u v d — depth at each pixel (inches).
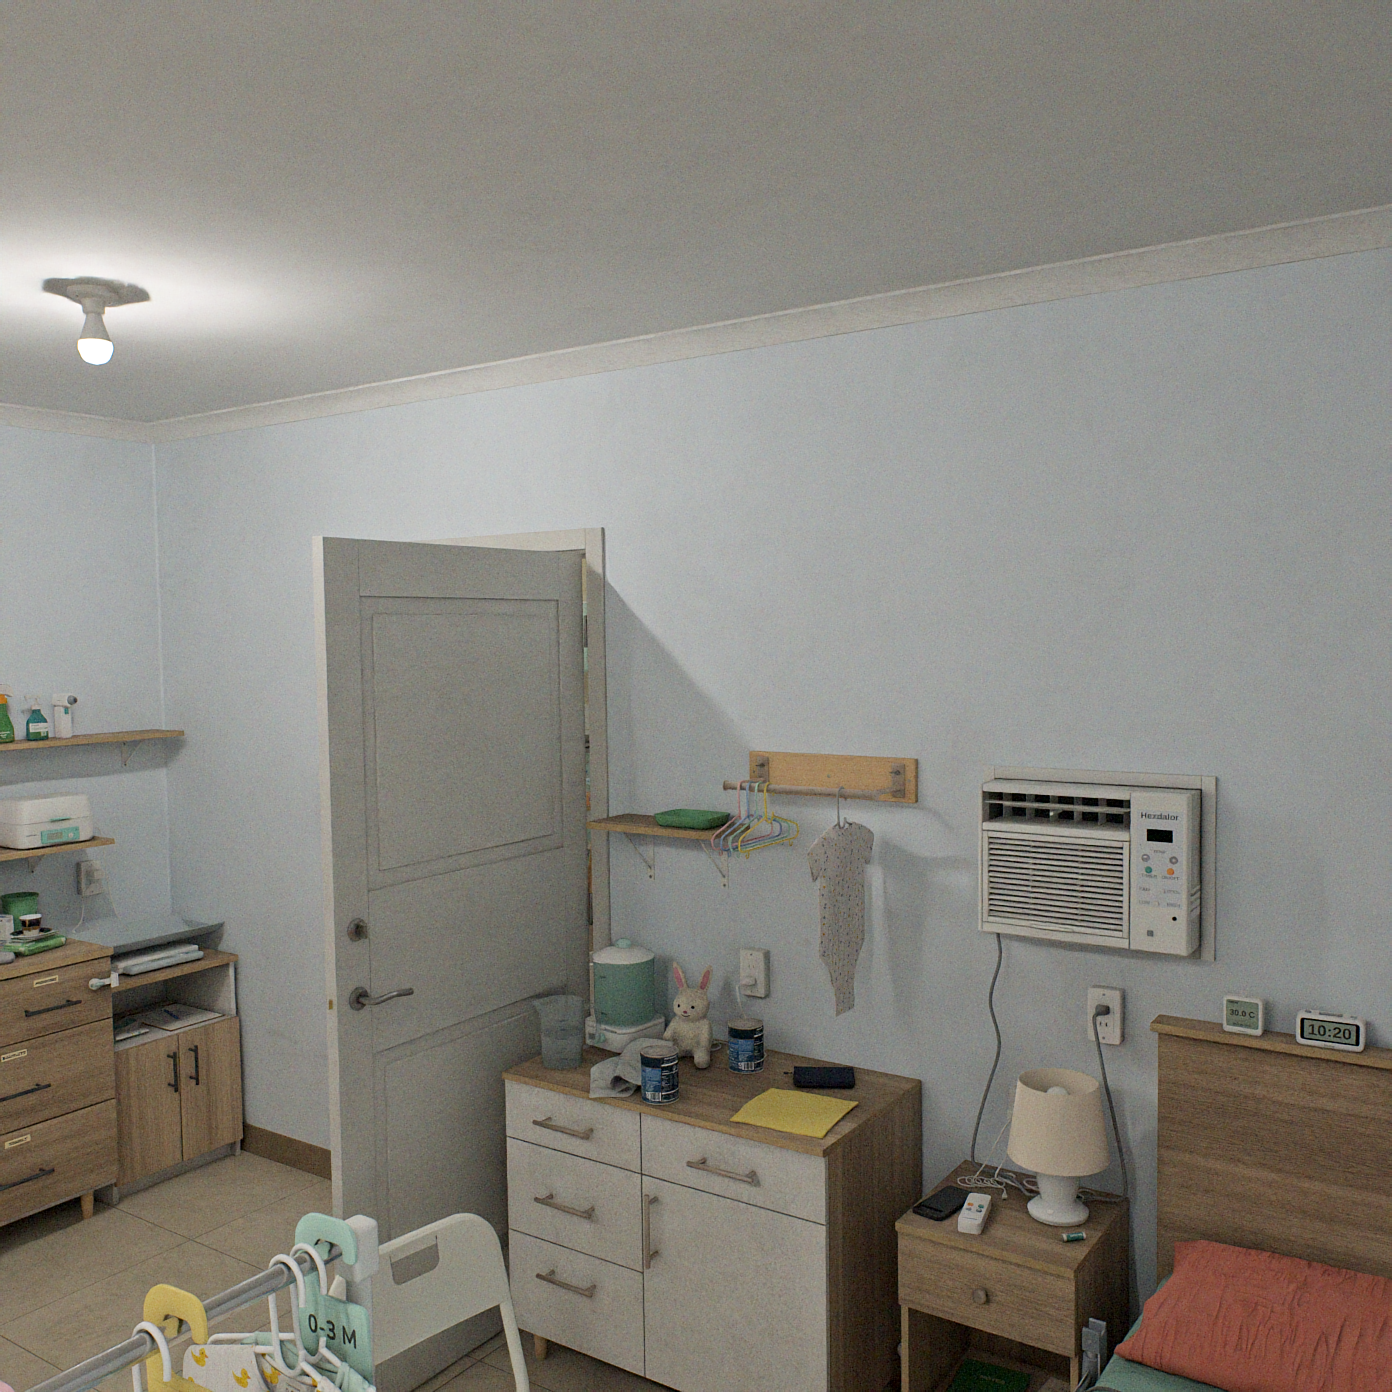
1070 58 68.80
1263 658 102.25
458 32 64.84
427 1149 122.94
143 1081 165.64
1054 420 110.64
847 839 116.26
